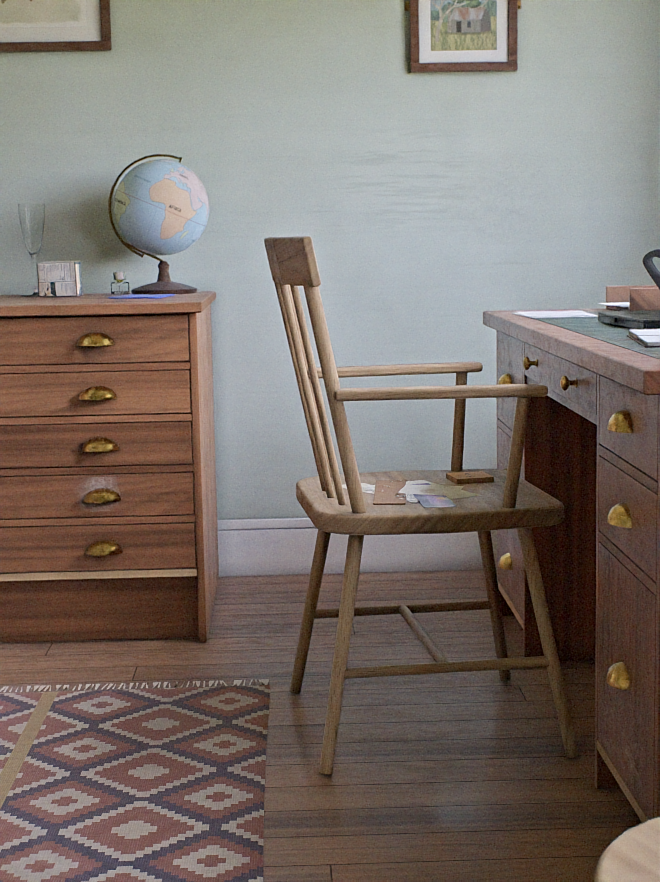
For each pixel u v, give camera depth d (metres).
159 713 2.947
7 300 3.633
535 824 2.369
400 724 2.866
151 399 3.391
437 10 3.959
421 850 2.278
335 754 2.707
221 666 3.277
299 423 4.112
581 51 3.998
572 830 2.343
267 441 4.116
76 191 4.005
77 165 3.996
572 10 3.983
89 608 3.504
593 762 2.641
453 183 4.035
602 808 2.430
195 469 3.416
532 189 4.045
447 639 3.461
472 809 2.436
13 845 2.316
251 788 2.536
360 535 2.612
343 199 4.032
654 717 2.102
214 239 4.035
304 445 4.121
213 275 4.048
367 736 2.801
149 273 4.042
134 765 2.658
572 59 4.000
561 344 2.580
